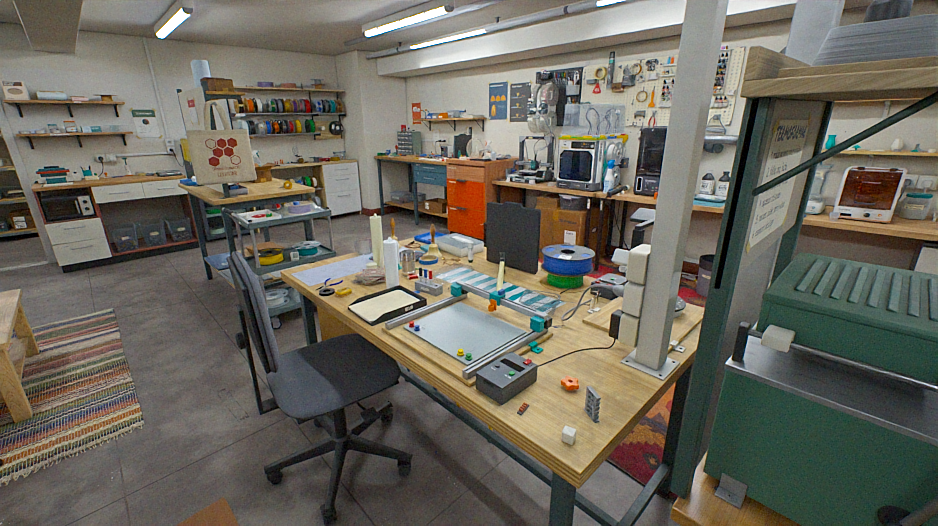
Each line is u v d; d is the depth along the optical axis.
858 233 2.825
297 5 3.346
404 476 1.647
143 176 4.434
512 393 0.950
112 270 4.076
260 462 1.732
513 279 1.660
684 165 0.884
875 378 0.671
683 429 0.721
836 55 0.494
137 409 2.064
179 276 3.876
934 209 2.553
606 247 4.129
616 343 1.177
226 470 1.696
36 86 3.992
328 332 2.403
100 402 2.124
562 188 3.835
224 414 2.022
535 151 4.623
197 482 1.644
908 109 0.457
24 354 2.346
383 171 6.127
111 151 4.463
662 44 3.440
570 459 0.782
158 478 1.667
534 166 4.205
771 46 2.936
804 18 0.975
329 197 5.879
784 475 0.692
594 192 3.597
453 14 3.554
